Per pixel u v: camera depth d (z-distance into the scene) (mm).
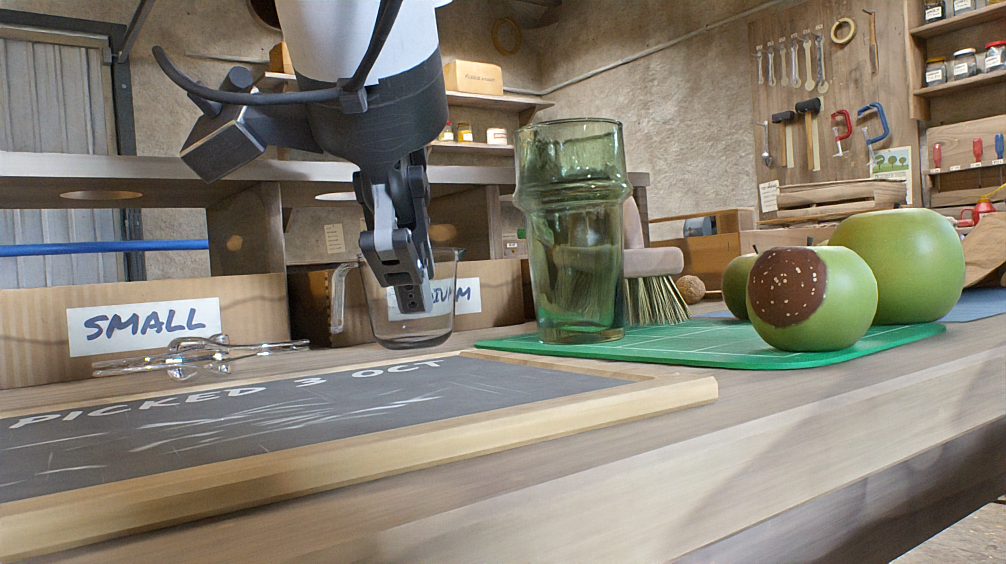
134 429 229
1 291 418
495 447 194
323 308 549
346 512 155
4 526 137
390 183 369
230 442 200
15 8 3139
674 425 214
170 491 152
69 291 438
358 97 330
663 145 4025
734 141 3641
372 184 373
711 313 599
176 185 560
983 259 560
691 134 3860
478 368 316
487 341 472
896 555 353
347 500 163
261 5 3768
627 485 178
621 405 217
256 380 320
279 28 3807
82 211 3327
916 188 2909
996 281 680
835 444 234
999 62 2578
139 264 3350
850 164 3125
